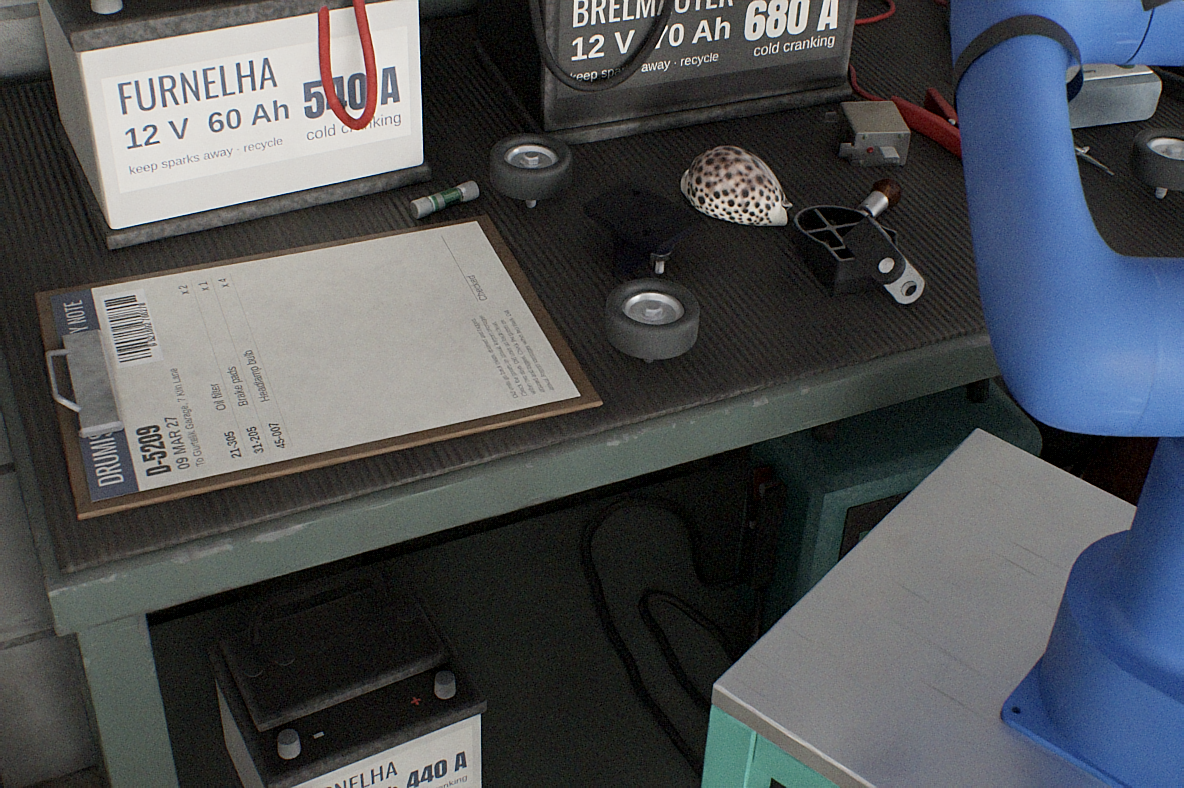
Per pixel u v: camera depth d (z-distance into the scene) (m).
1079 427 0.699
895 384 1.048
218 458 0.921
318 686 1.398
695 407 0.992
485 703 1.411
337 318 1.035
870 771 0.824
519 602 1.709
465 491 0.934
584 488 0.977
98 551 0.864
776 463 1.543
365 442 0.939
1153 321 0.674
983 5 0.751
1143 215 1.191
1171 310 0.676
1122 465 1.932
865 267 1.059
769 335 1.049
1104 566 0.843
